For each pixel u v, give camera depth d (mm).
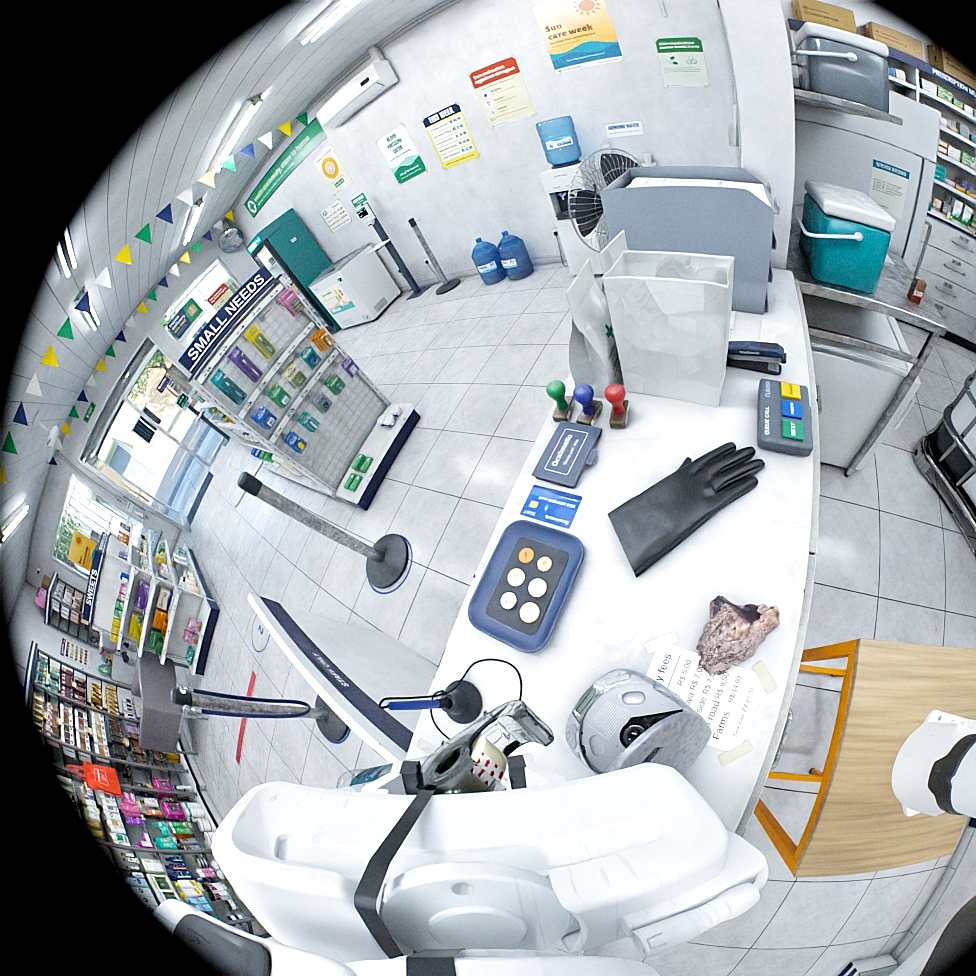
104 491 1610
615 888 63
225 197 1483
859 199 476
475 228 2587
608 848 84
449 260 3020
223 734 1406
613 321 446
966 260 864
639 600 419
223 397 1040
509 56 925
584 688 385
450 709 367
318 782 1178
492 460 1805
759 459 448
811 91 235
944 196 745
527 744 367
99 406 1274
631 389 566
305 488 2214
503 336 2348
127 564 1113
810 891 584
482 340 2397
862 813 278
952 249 886
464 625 456
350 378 1756
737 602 388
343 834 69
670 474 464
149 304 1586
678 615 399
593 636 412
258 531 2205
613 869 71
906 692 343
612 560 450
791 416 445
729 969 446
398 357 2671
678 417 526
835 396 1007
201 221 1447
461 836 85
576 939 56
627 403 541
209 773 1249
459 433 1969
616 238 472
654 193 442
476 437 1916
